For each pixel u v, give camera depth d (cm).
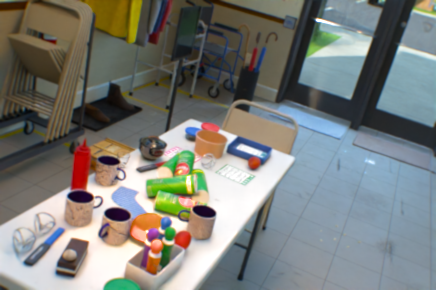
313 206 369.8
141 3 369.8
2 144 346.8
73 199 159.5
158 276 134.6
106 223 147.9
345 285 288.4
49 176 322.7
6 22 328.6
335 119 584.8
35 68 328.5
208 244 163.3
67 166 339.8
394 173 469.7
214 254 159.0
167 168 191.6
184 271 147.8
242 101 293.7
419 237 363.7
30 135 368.9
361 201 396.8
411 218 389.6
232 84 584.9
